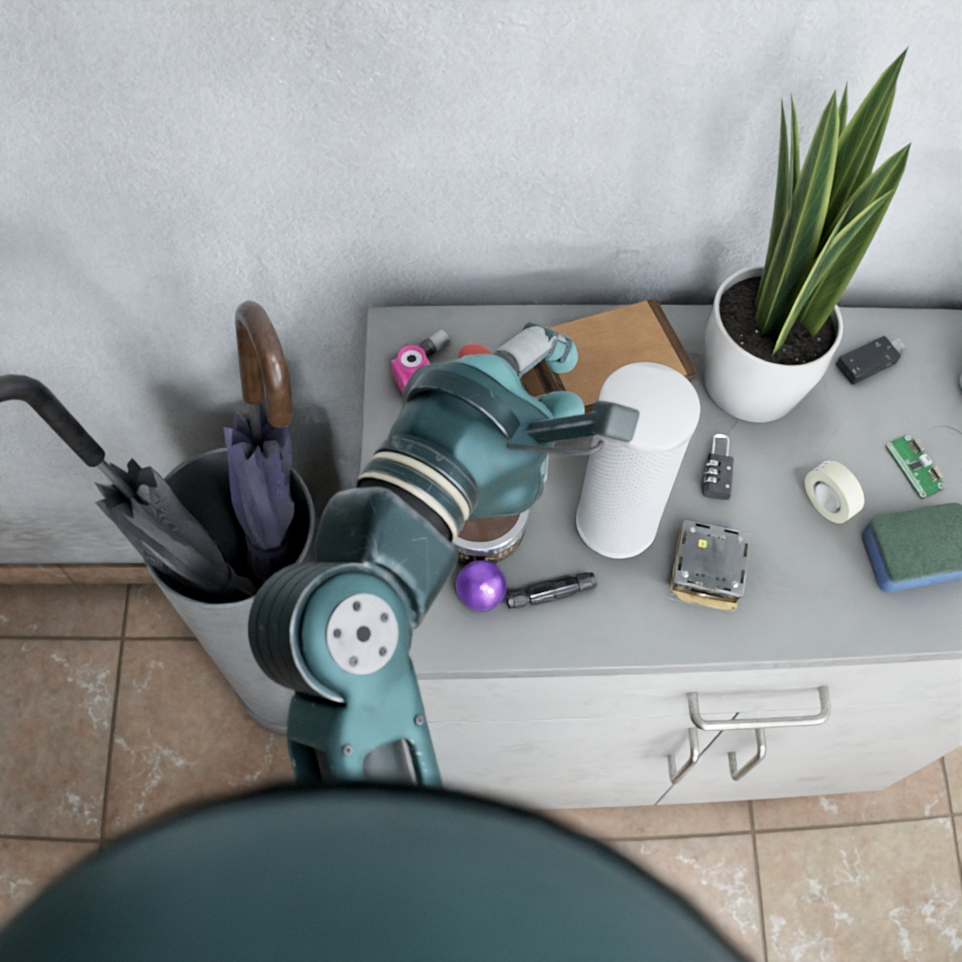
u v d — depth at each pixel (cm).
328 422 126.3
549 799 139.6
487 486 53.4
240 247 96.8
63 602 166.2
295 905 9.2
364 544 48.2
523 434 53.9
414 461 50.7
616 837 151.1
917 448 95.1
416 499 50.3
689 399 72.7
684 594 87.9
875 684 94.7
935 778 155.8
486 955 9.0
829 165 68.7
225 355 112.7
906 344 101.8
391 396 97.0
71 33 72.9
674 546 90.4
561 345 62.9
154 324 107.0
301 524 130.2
